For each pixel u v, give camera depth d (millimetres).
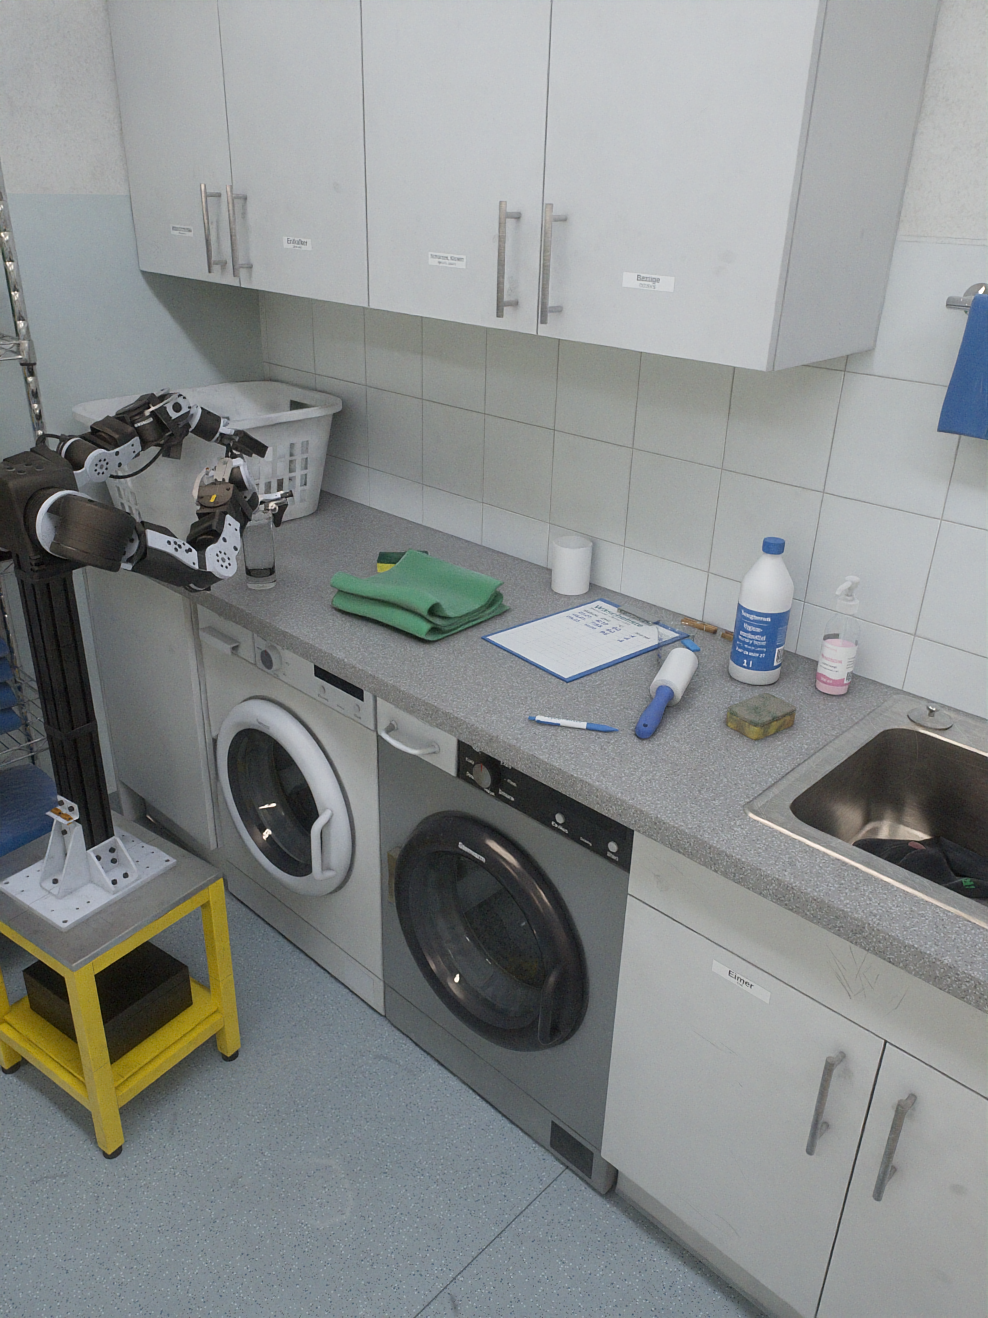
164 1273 1706
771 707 1589
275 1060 2112
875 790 1641
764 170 1293
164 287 2457
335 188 1846
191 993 2031
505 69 1517
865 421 1635
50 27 2109
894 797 1649
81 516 1471
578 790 1457
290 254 1989
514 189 1571
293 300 2551
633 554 2043
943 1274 1313
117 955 1762
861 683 1746
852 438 1659
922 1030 1223
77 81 2177
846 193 1373
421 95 1643
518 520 2237
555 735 1555
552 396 2066
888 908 1207
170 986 1975
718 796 1414
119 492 2417
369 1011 2241
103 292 2355
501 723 1585
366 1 1665
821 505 1732
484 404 2205
